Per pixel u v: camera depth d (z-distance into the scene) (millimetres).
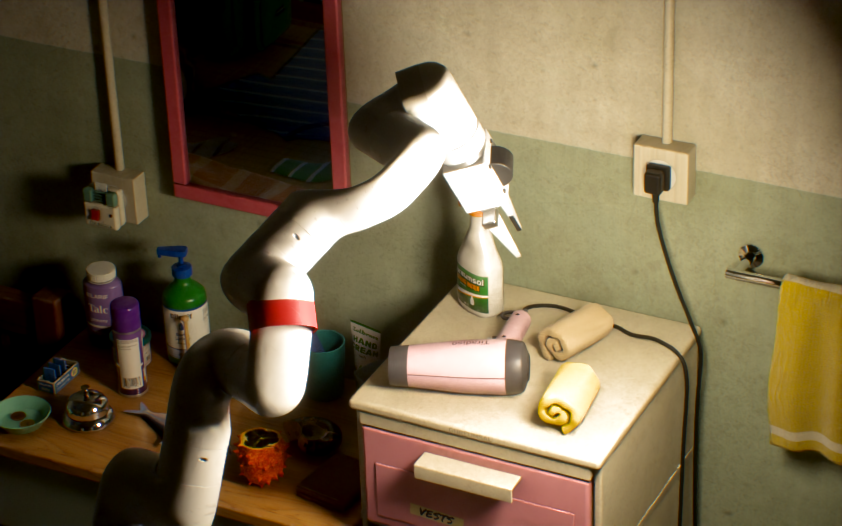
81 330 4308
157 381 4060
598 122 3622
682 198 3576
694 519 3829
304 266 3177
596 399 3522
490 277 3682
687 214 3626
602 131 3626
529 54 3621
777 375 3592
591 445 3423
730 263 3632
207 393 3186
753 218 3578
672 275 3624
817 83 3428
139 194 4068
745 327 3672
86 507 3914
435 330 3698
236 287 3136
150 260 4156
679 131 3566
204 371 3198
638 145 3568
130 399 4016
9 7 4036
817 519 3777
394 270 3926
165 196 4074
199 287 4052
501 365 3493
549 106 3648
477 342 3520
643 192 3602
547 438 3442
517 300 3764
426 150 3166
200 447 3164
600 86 3591
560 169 3691
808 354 3550
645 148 3565
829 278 3567
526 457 3450
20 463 3936
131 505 3206
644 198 3647
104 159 4097
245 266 3138
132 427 3946
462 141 3267
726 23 3449
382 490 3601
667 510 3726
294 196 3186
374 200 3156
